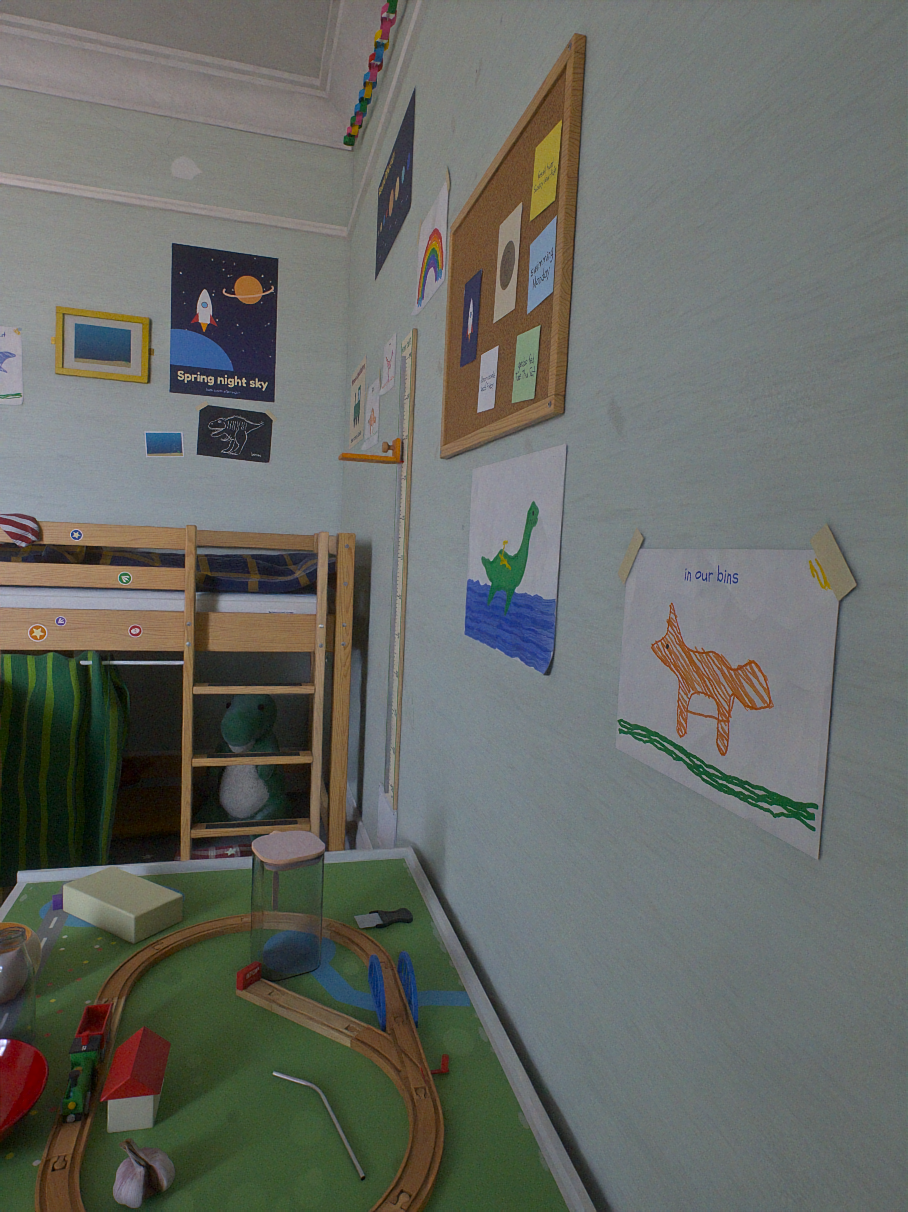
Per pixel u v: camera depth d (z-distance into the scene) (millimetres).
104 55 2829
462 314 1398
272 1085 949
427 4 1800
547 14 1043
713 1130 621
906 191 456
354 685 2799
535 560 1035
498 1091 958
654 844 720
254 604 2349
